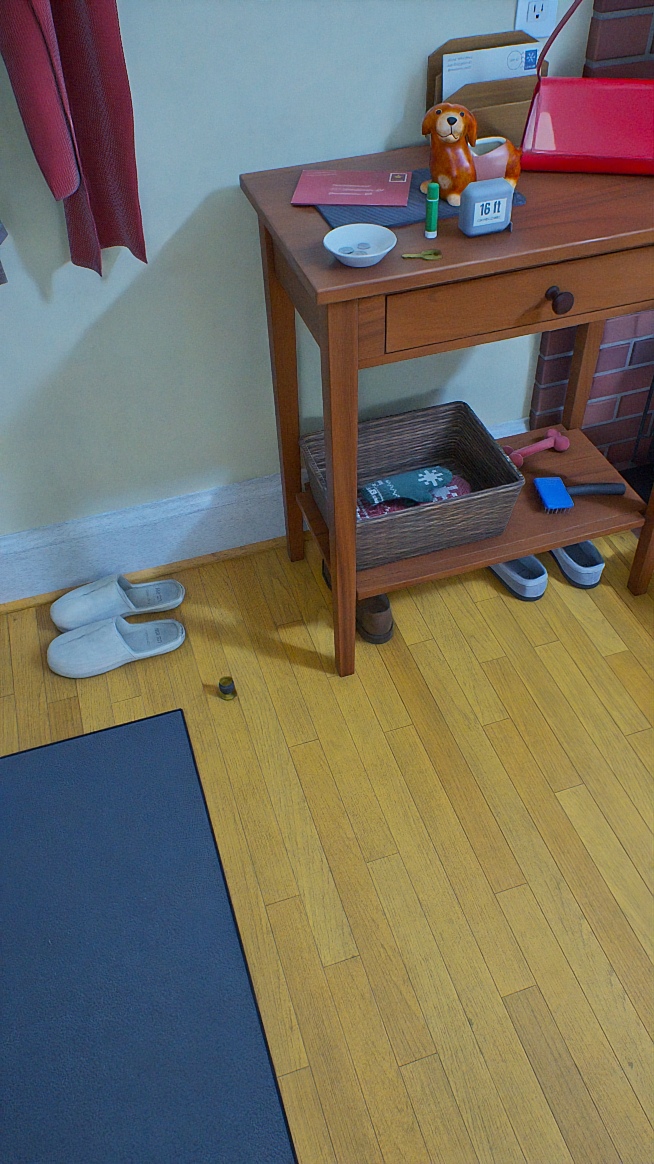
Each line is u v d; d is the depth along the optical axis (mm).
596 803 1473
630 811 1461
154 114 1300
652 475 2045
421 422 1722
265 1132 1148
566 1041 1218
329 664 1699
